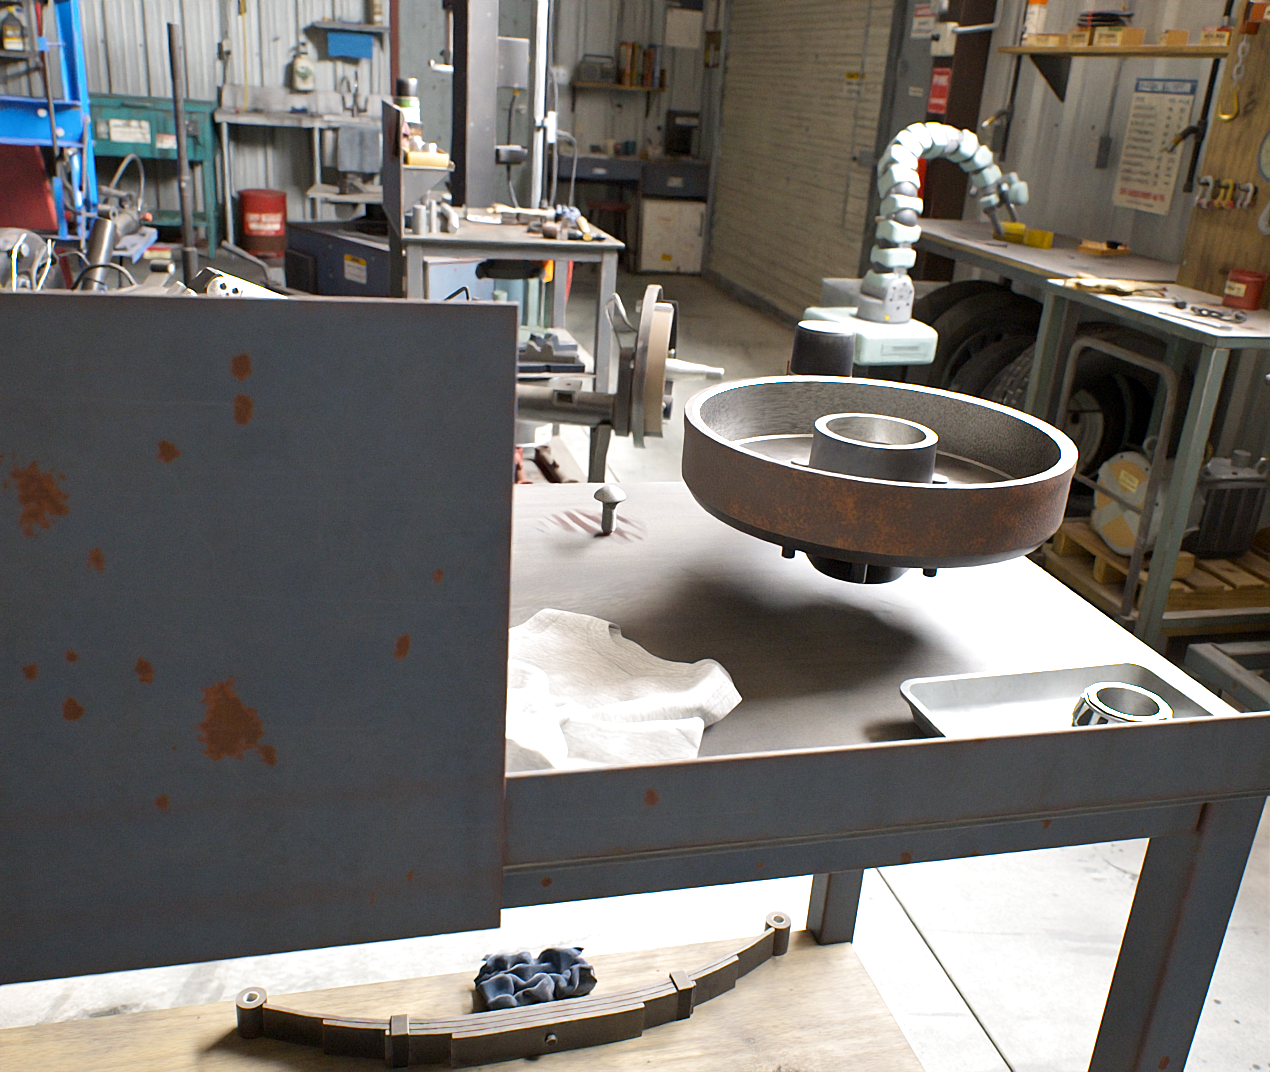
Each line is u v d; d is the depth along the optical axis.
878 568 0.999
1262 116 2.868
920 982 1.828
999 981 1.843
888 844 0.773
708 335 6.329
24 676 0.551
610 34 8.045
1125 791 0.769
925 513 0.858
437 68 4.541
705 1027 1.389
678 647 0.937
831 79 6.083
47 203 4.171
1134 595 2.848
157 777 0.587
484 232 3.133
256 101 7.589
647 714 0.791
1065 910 2.018
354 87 7.672
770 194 6.976
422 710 0.611
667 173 7.860
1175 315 2.652
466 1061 1.304
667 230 7.975
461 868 0.653
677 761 0.671
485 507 0.579
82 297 0.498
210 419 0.530
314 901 0.636
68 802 0.579
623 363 2.434
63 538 0.532
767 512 0.894
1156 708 0.848
